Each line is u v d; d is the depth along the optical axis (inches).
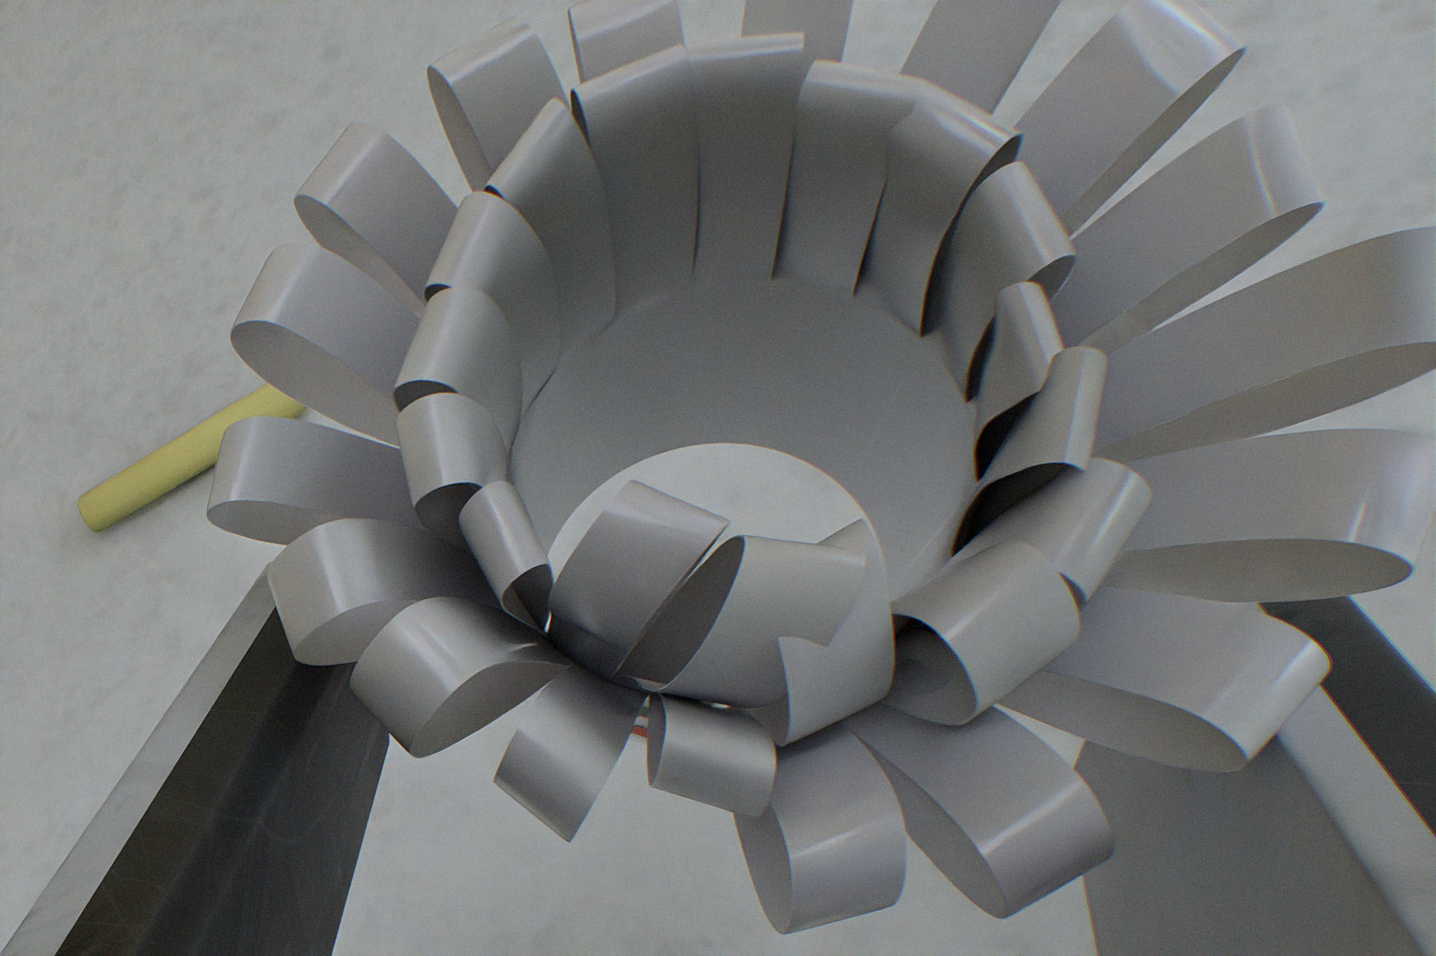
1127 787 2.92
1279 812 2.21
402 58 10.55
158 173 11.59
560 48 9.79
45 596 10.81
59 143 12.39
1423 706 2.24
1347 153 7.00
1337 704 2.29
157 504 10.48
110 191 11.84
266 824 2.81
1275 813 2.23
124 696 10.09
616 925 7.75
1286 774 2.20
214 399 10.50
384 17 10.77
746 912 7.41
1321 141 7.08
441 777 8.58
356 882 8.67
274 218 10.74
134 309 11.25
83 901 2.48
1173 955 2.59
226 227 10.98
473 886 8.26
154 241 11.37
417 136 10.24
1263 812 2.27
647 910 7.68
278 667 3.19
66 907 2.47
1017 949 6.71
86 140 12.21
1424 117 6.87
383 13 10.79
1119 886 2.91
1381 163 6.91
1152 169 7.47
